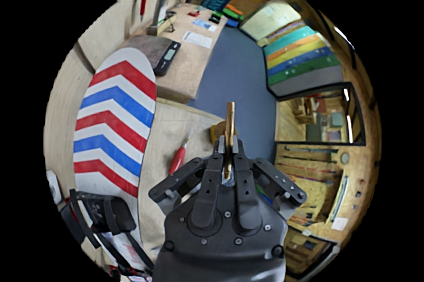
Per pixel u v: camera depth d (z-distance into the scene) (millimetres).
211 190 62
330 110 2551
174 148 334
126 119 201
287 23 829
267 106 1966
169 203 66
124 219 165
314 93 1302
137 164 217
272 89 1943
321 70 744
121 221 158
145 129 227
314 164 1168
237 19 1200
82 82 87
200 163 91
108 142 177
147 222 271
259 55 2001
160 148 312
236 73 1578
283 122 2325
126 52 133
